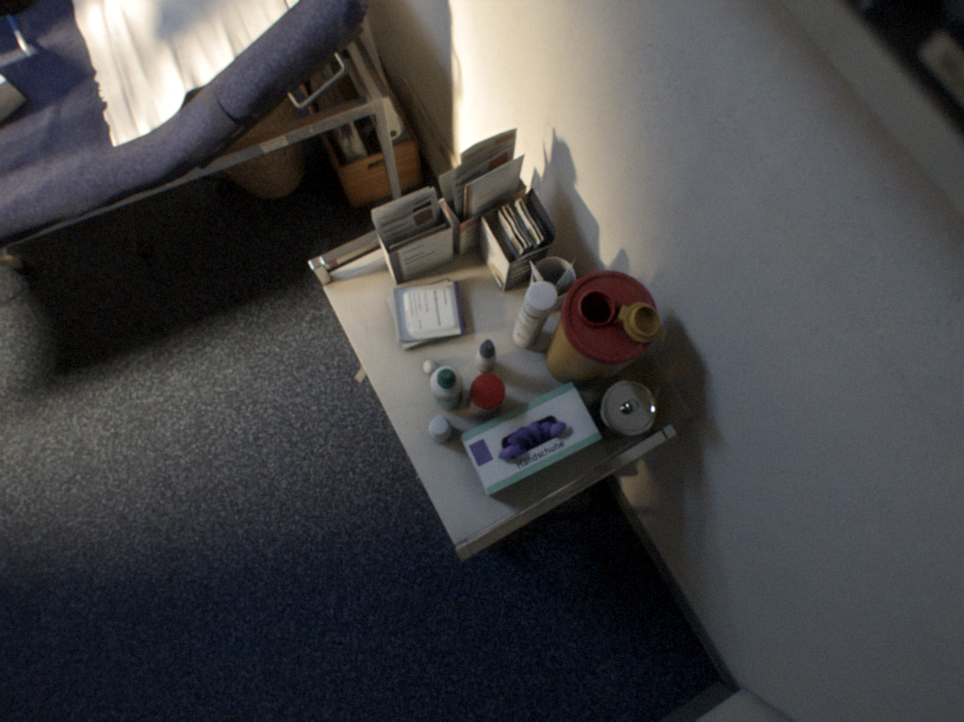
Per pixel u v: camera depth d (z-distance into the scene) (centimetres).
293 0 95.4
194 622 141.6
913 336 46.2
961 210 22.8
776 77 46.4
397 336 94.0
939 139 22.3
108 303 164.2
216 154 109.2
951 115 22.0
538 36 77.9
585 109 75.8
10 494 148.3
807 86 44.3
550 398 87.9
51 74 109.4
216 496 150.4
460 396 86.6
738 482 86.6
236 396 158.2
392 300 95.8
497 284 100.0
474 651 142.5
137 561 145.0
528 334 88.7
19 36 109.8
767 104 48.5
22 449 151.6
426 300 95.3
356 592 145.3
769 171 51.8
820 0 24.0
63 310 163.0
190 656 139.4
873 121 40.8
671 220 69.8
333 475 153.3
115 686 136.9
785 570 86.2
